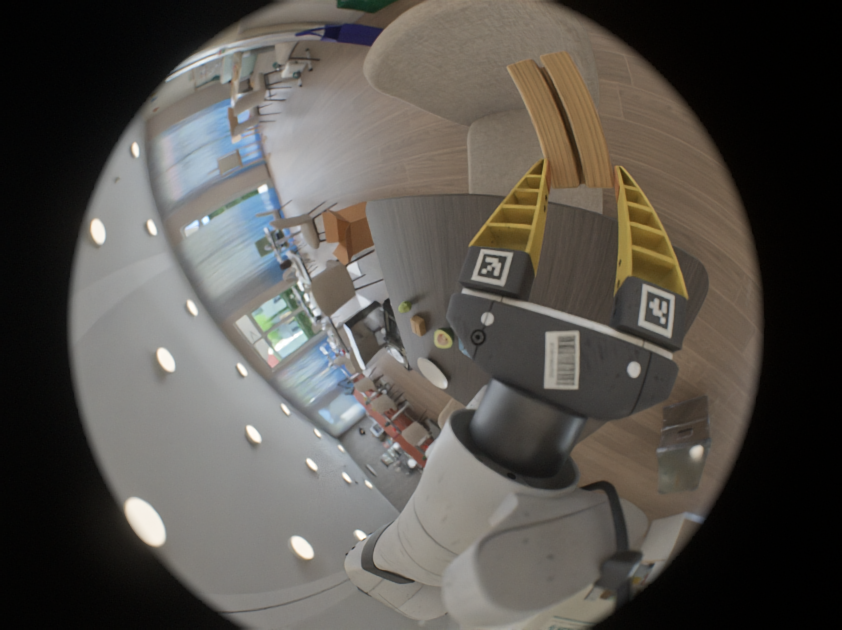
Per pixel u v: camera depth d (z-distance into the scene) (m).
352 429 9.909
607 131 0.313
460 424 0.110
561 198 0.398
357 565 0.072
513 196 0.101
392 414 6.291
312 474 3.784
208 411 1.879
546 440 0.056
